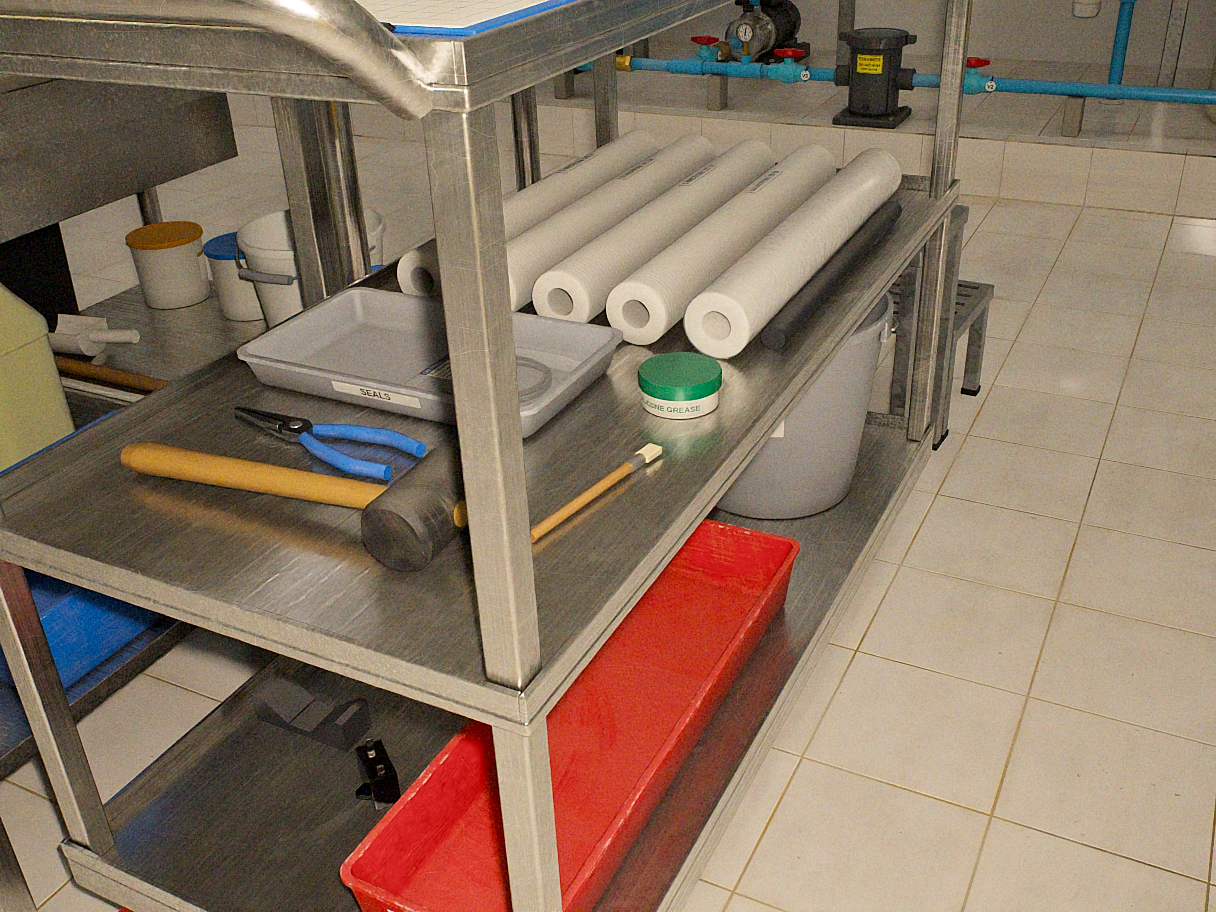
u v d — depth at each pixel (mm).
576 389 1008
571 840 1028
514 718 669
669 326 1105
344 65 469
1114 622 1519
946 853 1205
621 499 874
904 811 1256
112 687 1168
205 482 895
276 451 962
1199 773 1286
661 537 796
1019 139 2976
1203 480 1810
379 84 483
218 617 761
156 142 1177
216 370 1086
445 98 504
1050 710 1382
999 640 1497
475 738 1062
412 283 1210
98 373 1807
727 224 1227
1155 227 2811
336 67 476
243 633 757
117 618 1176
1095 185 2931
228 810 1082
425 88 501
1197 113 3123
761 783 1300
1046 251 2702
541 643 730
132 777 1350
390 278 1293
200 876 1016
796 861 1204
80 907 1192
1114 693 1402
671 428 968
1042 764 1307
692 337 1082
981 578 1614
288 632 733
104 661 1180
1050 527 1716
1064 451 1906
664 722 1153
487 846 1026
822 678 1448
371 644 707
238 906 986
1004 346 2264
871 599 1584
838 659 1478
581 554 813
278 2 441
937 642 1499
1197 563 1623
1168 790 1266
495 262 554
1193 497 1769
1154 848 1199
